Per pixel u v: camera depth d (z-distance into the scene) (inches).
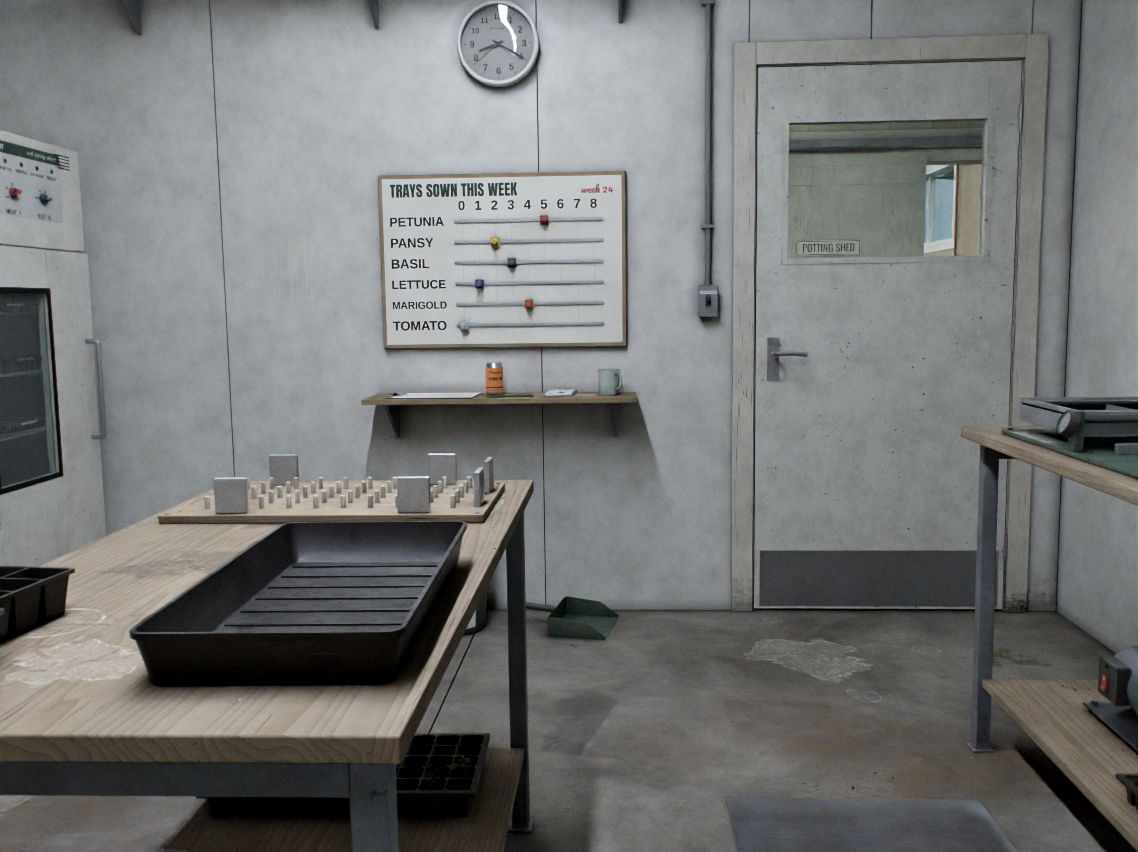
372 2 147.28
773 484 155.98
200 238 156.17
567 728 115.18
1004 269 150.75
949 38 147.13
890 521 155.74
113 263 157.25
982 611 106.40
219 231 155.91
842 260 151.57
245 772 39.12
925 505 155.21
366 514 74.06
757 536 157.00
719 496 156.75
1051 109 148.07
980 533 105.93
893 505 155.45
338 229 154.99
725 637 145.86
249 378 158.24
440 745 86.86
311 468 159.37
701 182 151.60
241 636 41.43
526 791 92.40
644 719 117.40
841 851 88.41
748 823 93.32
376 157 153.51
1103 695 95.82
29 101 155.09
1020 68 147.50
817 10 148.10
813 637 145.41
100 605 54.29
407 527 62.46
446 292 154.30
